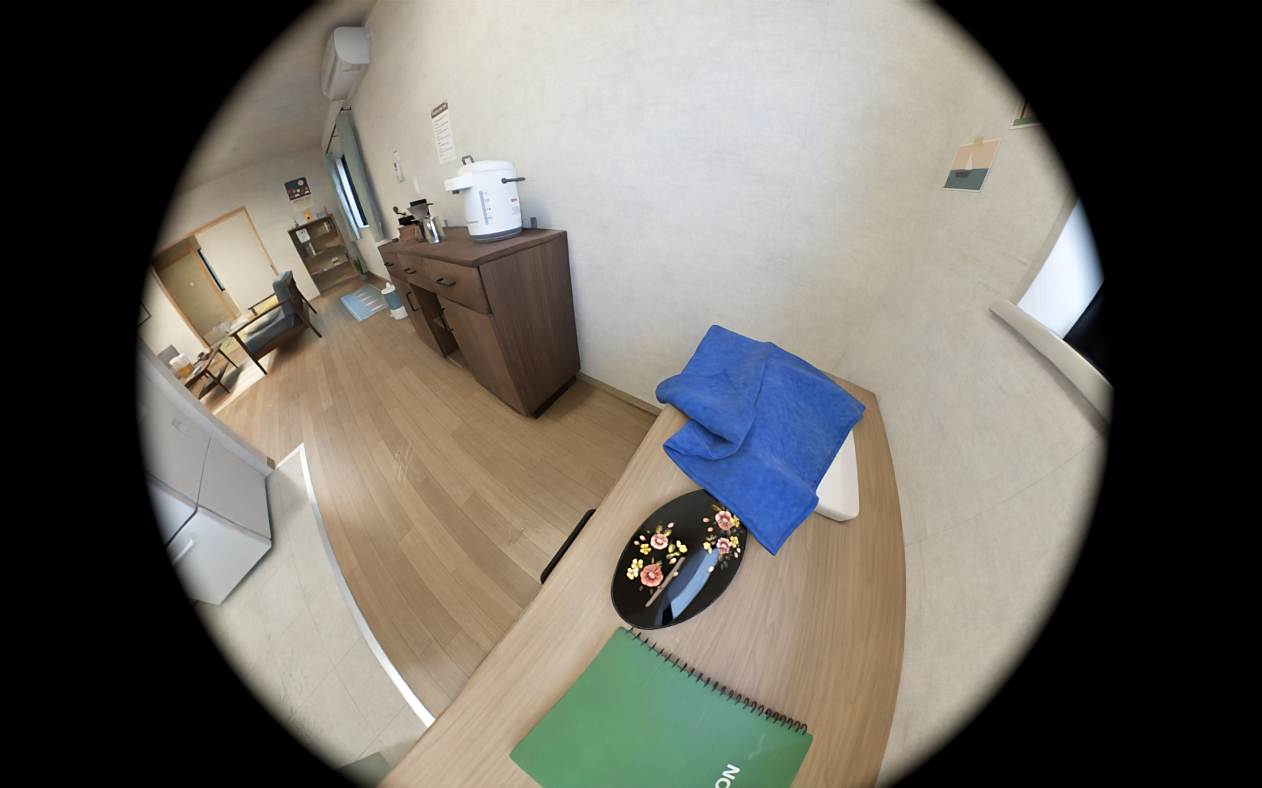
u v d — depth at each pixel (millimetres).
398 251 882
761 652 144
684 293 801
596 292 999
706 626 167
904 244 374
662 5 278
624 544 226
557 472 1024
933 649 83
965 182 176
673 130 499
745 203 538
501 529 825
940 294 255
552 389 1207
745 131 425
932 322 269
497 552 759
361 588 546
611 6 309
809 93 302
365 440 1030
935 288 269
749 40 277
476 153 823
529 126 653
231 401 1033
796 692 112
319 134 1469
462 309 819
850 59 209
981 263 167
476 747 78
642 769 75
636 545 210
